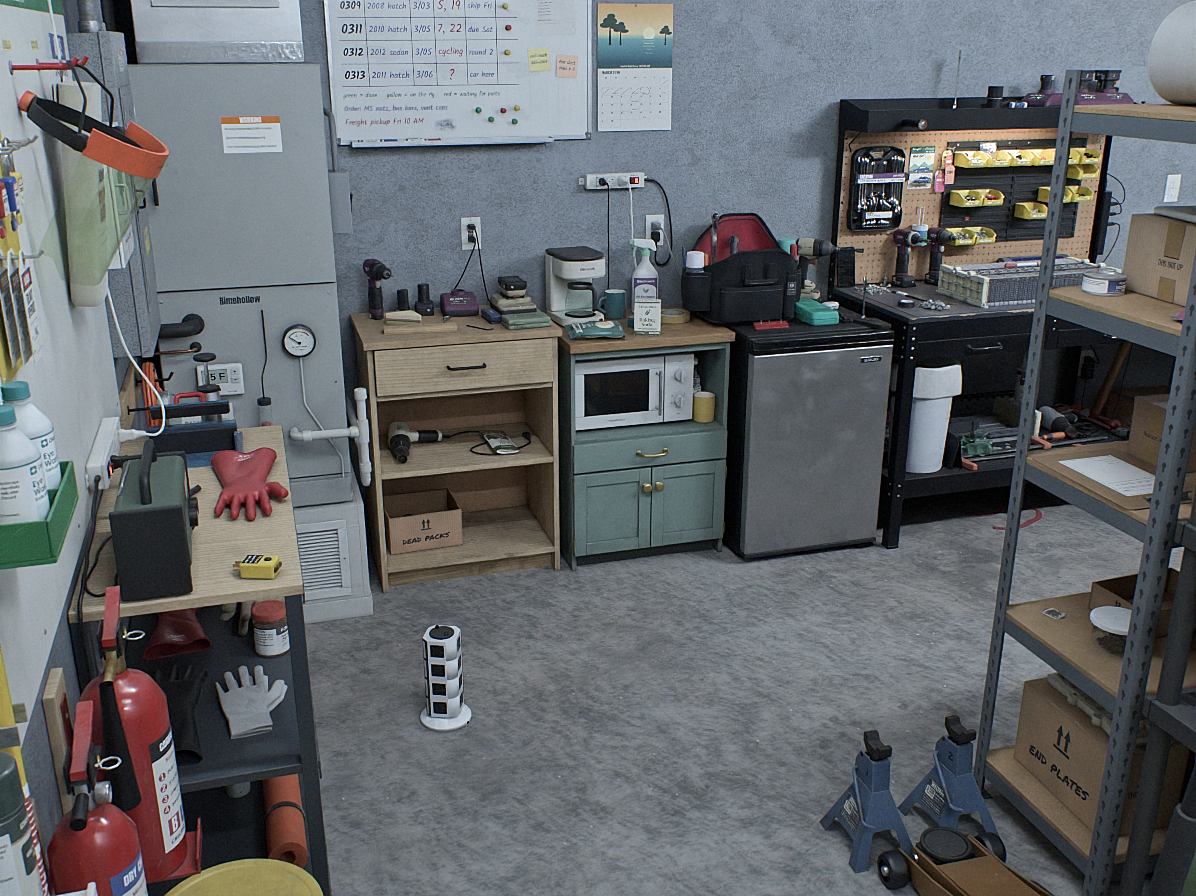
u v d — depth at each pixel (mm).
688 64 4108
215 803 2613
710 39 4102
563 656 3533
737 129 4240
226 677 2364
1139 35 4602
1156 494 2183
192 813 2579
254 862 2093
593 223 4196
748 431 3983
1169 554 2209
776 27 4158
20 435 1307
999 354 4904
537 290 4217
